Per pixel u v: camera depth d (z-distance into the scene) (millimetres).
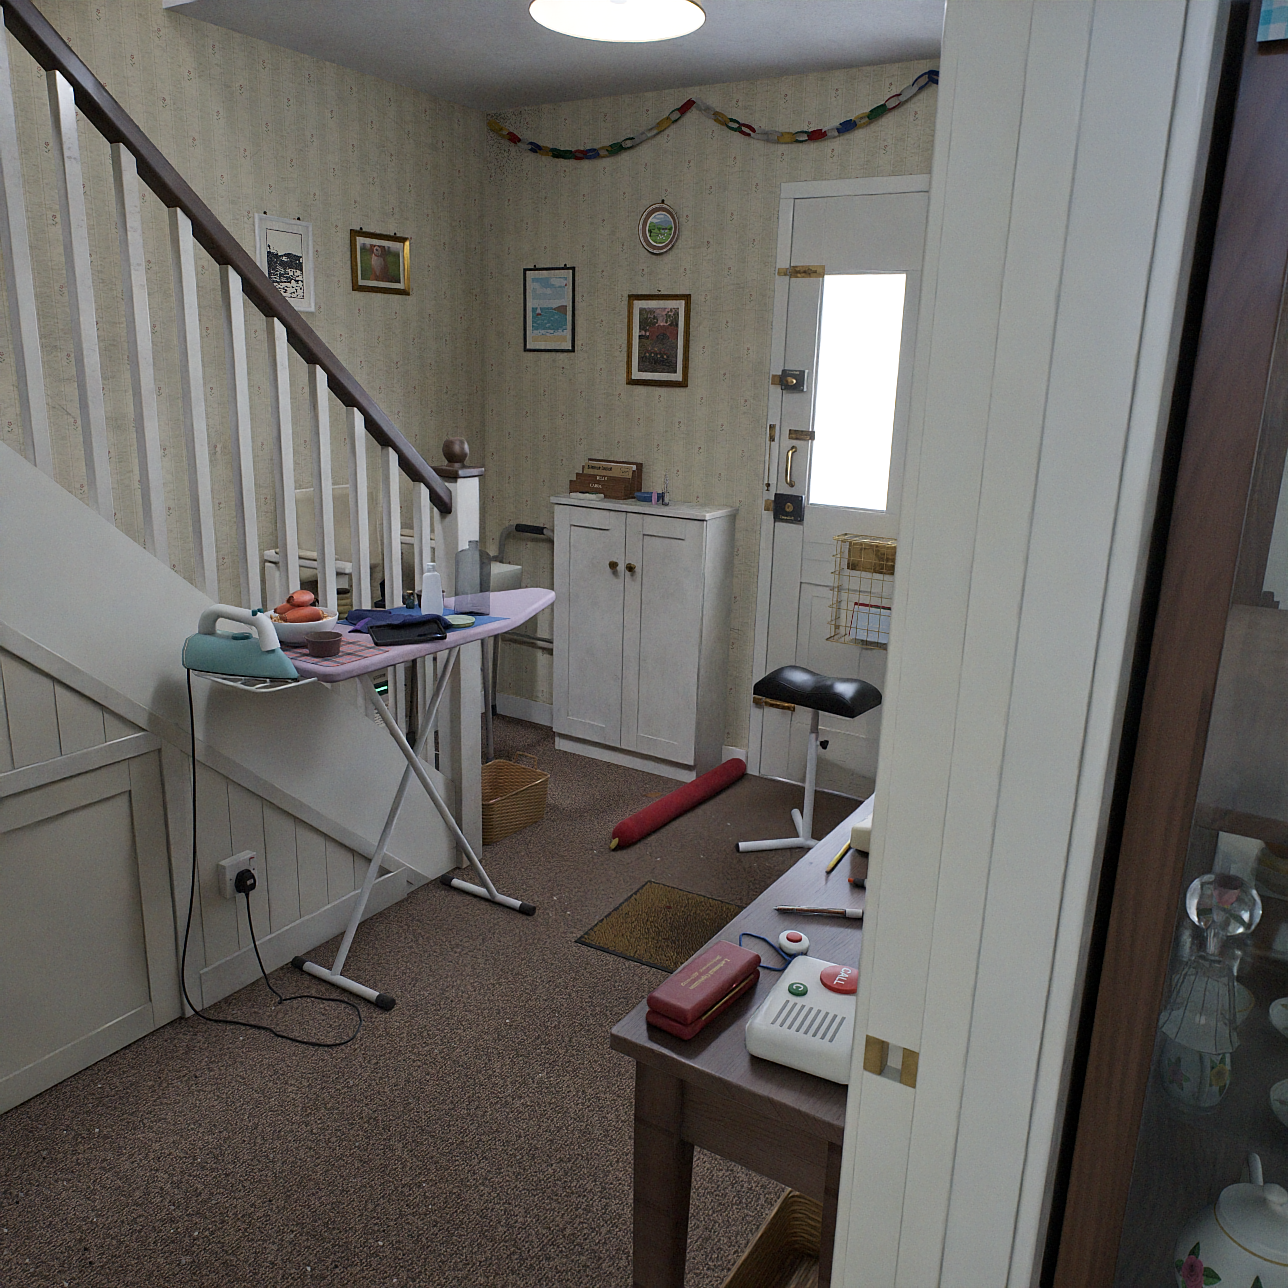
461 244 4100
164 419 3164
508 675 4581
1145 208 593
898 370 3456
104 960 2274
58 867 2152
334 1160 2042
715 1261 1840
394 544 2802
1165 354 609
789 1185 1135
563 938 2852
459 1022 2478
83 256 1998
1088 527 641
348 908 2849
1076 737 670
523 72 3509
